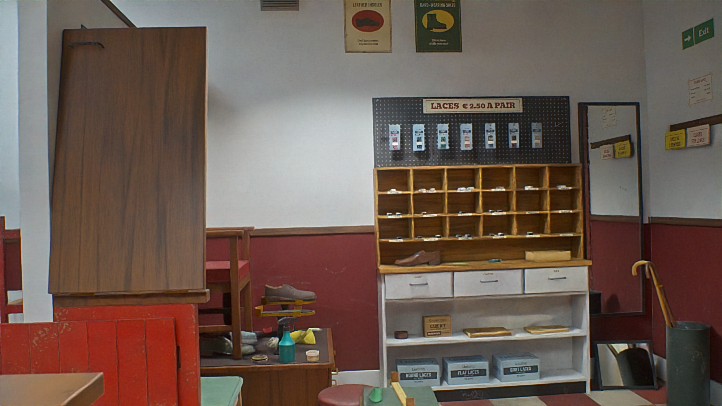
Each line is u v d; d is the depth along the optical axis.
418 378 3.419
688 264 3.371
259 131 3.573
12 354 1.832
